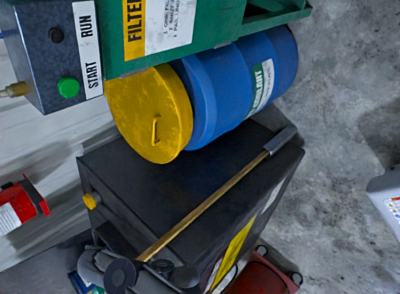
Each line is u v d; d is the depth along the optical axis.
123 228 1.147
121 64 0.547
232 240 1.144
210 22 0.685
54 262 1.180
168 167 1.204
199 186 1.145
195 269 0.163
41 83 0.406
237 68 0.962
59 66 0.413
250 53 1.027
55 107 0.444
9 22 0.360
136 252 1.153
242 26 0.837
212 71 0.881
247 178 1.217
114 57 0.525
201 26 0.668
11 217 0.937
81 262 0.128
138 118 0.948
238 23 0.781
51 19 0.369
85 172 1.171
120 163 1.184
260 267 1.955
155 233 0.956
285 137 1.395
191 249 0.927
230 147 1.364
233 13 0.738
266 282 1.857
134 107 0.935
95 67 0.461
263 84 1.089
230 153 1.330
